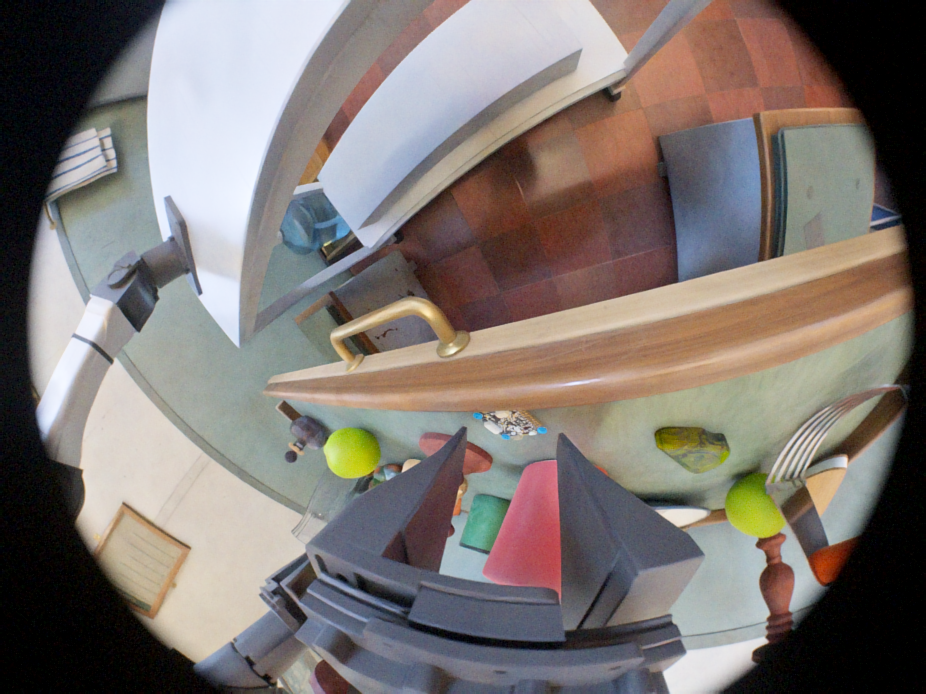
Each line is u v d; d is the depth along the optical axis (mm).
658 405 93
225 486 411
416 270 979
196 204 125
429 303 114
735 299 54
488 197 706
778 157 112
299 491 622
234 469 458
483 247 825
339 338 156
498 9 189
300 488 630
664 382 55
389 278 831
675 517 196
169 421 326
